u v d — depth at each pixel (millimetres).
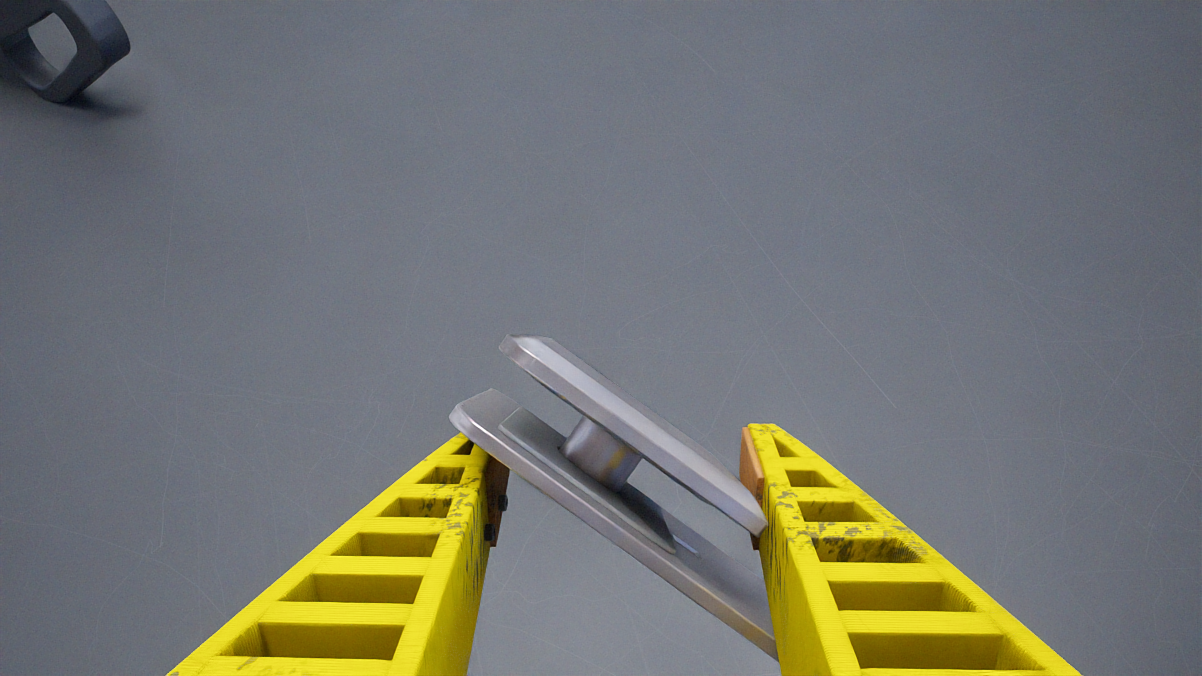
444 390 368
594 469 142
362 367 379
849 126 480
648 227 431
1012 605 292
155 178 480
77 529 330
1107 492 319
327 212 452
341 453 348
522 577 308
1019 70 510
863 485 326
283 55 564
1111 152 453
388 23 586
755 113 493
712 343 378
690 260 414
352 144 493
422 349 384
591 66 536
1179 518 310
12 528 332
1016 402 348
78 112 531
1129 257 401
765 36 550
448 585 106
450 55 553
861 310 387
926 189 441
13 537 329
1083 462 328
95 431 362
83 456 354
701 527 318
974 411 346
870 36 543
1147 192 431
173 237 445
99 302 415
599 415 123
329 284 415
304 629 99
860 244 415
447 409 361
